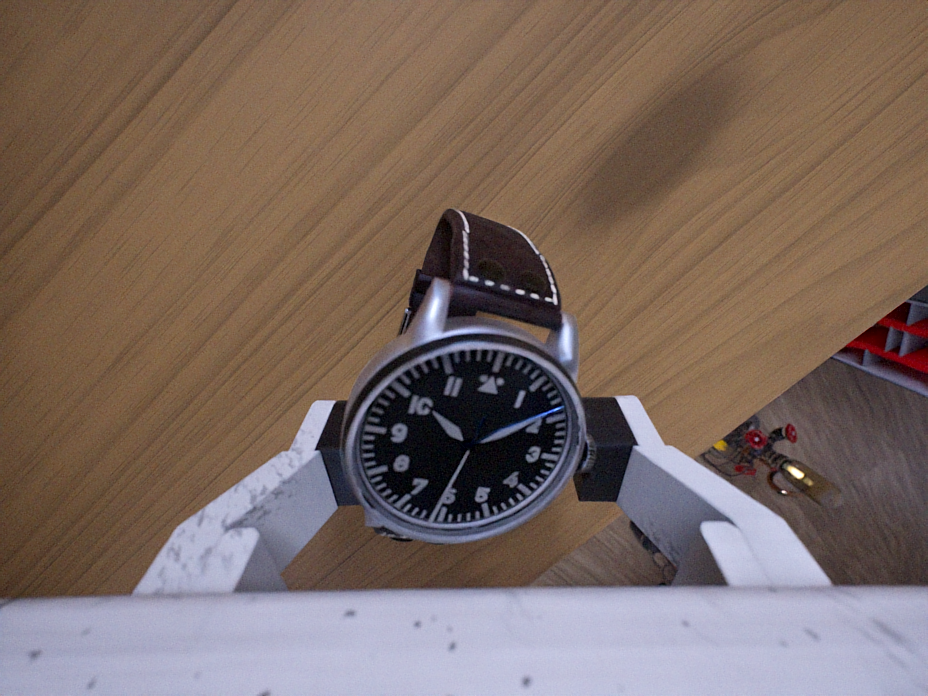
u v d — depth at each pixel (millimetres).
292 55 89
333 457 79
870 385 1244
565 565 1329
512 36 95
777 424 1241
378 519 67
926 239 141
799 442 1292
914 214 136
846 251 137
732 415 158
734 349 145
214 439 123
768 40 106
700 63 105
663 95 107
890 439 1367
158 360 110
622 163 112
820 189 126
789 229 130
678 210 120
